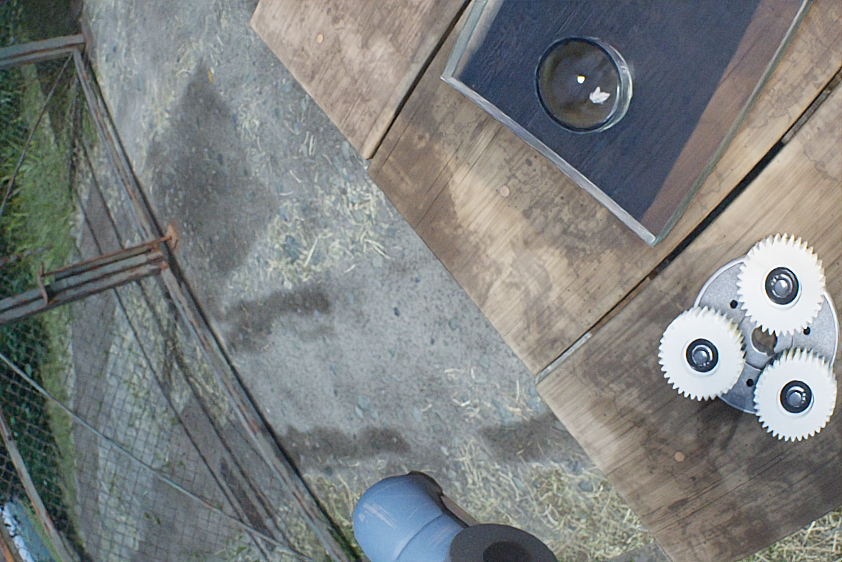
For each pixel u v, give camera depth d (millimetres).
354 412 1911
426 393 1667
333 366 1914
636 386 339
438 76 371
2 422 1569
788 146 245
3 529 1430
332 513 2210
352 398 1896
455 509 96
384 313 1688
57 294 2014
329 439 2056
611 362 346
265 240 1977
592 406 363
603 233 329
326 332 1888
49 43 2621
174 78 2151
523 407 1457
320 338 1918
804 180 244
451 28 361
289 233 1878
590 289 344
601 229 329
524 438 1481
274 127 1794
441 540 88
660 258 310
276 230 1921
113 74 2581
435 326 1575
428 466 1750
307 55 443
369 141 425
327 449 2085
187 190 2268
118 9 2422
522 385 1441
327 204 1722
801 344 254
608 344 345
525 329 382
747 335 275
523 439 1484
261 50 1746
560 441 1409
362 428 1908
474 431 1587
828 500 264
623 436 353
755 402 278
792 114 238
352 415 1923
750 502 301
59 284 2040
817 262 234
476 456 1608
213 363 2277
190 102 2102
